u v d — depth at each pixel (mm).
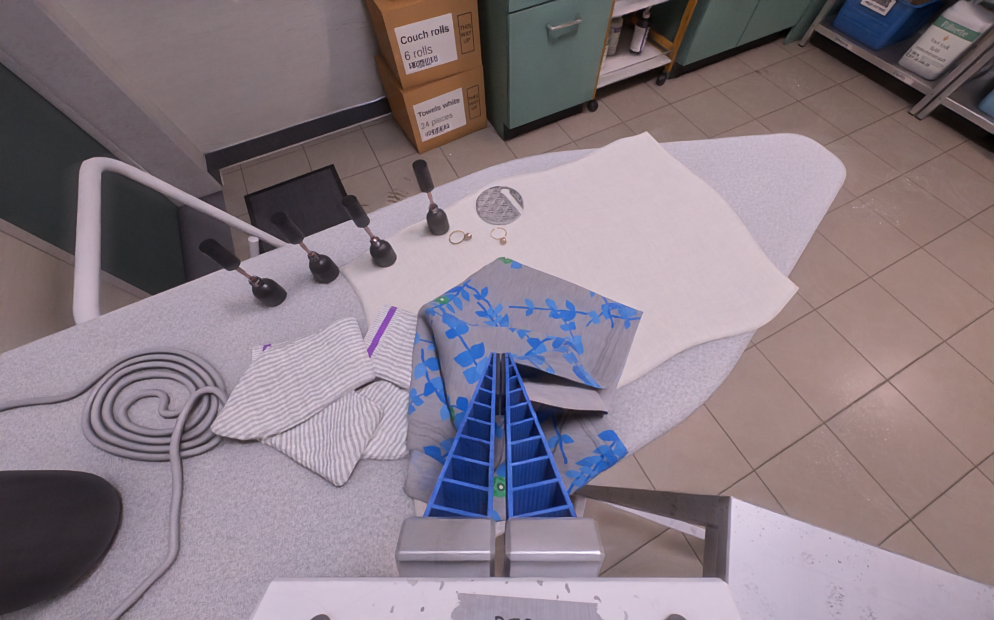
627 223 395
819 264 1392
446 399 293
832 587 248
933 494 1033
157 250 1320
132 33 1214
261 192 1609
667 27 1806
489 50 1466
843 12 1861
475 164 1671
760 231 388
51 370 330
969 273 1362
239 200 1594
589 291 353
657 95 1878
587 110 1833
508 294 352
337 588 87
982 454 1078
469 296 345
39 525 222
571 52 1454
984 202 1517
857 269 1378
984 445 1090
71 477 254
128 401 311
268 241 829
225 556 263
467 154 1702
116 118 1256
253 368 307
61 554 231
